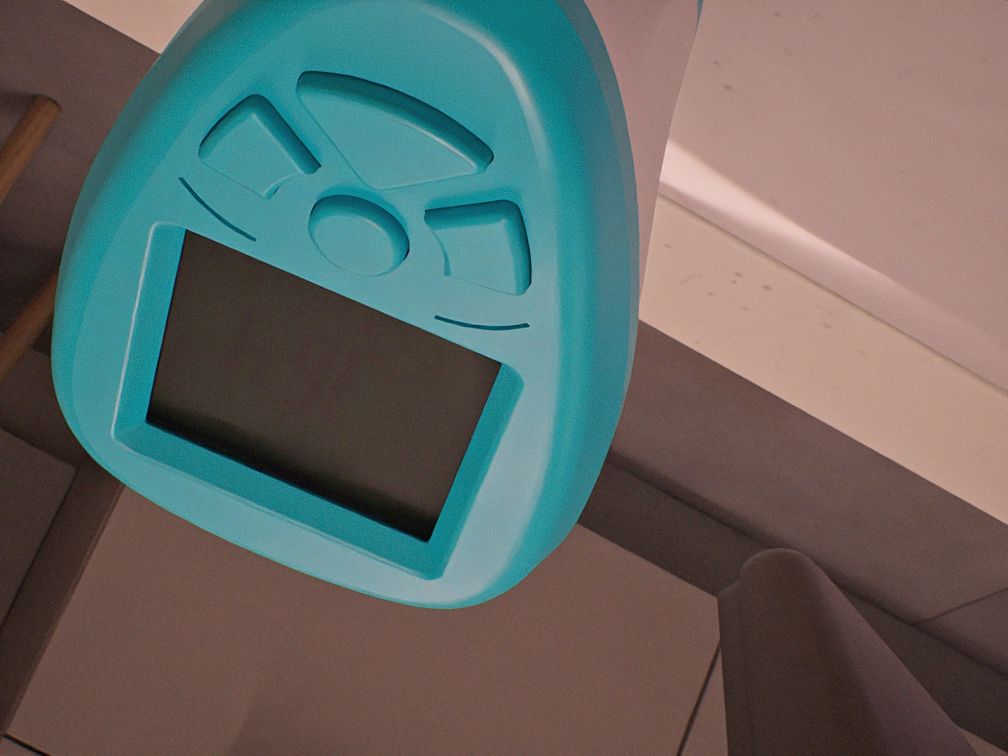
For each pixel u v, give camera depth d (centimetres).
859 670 8.1
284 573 247.0
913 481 247.3
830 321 31.1
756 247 30.3
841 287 30.3
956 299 29.6
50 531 291.4
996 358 30.4
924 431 32.6
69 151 254.0
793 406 243.2
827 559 270.2
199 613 243.0
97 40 232.3
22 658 249.7
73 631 238.3
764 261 30.4
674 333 32.8
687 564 269.5
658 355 244.6
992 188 27.3
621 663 256.7
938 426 32.3
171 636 241.4
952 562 259.5
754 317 31.7
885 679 8.5
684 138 28.8
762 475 258.6
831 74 26.6
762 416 247.4
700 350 33.0
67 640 237.8
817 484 255.7
